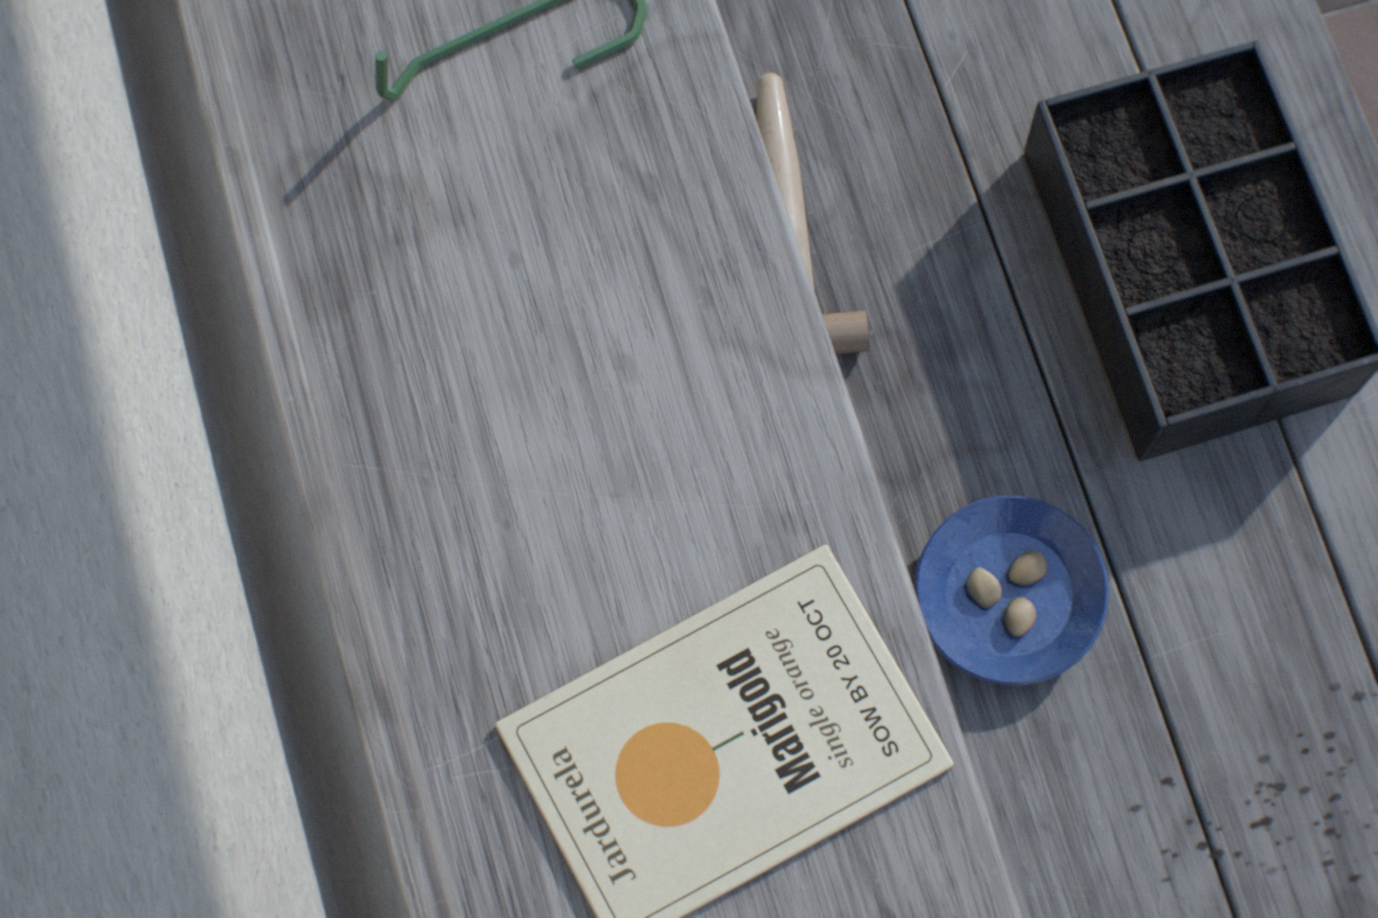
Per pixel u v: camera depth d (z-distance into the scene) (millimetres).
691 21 702
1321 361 988
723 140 690
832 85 1089
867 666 638
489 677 645
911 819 629
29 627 395
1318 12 1092
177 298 669
